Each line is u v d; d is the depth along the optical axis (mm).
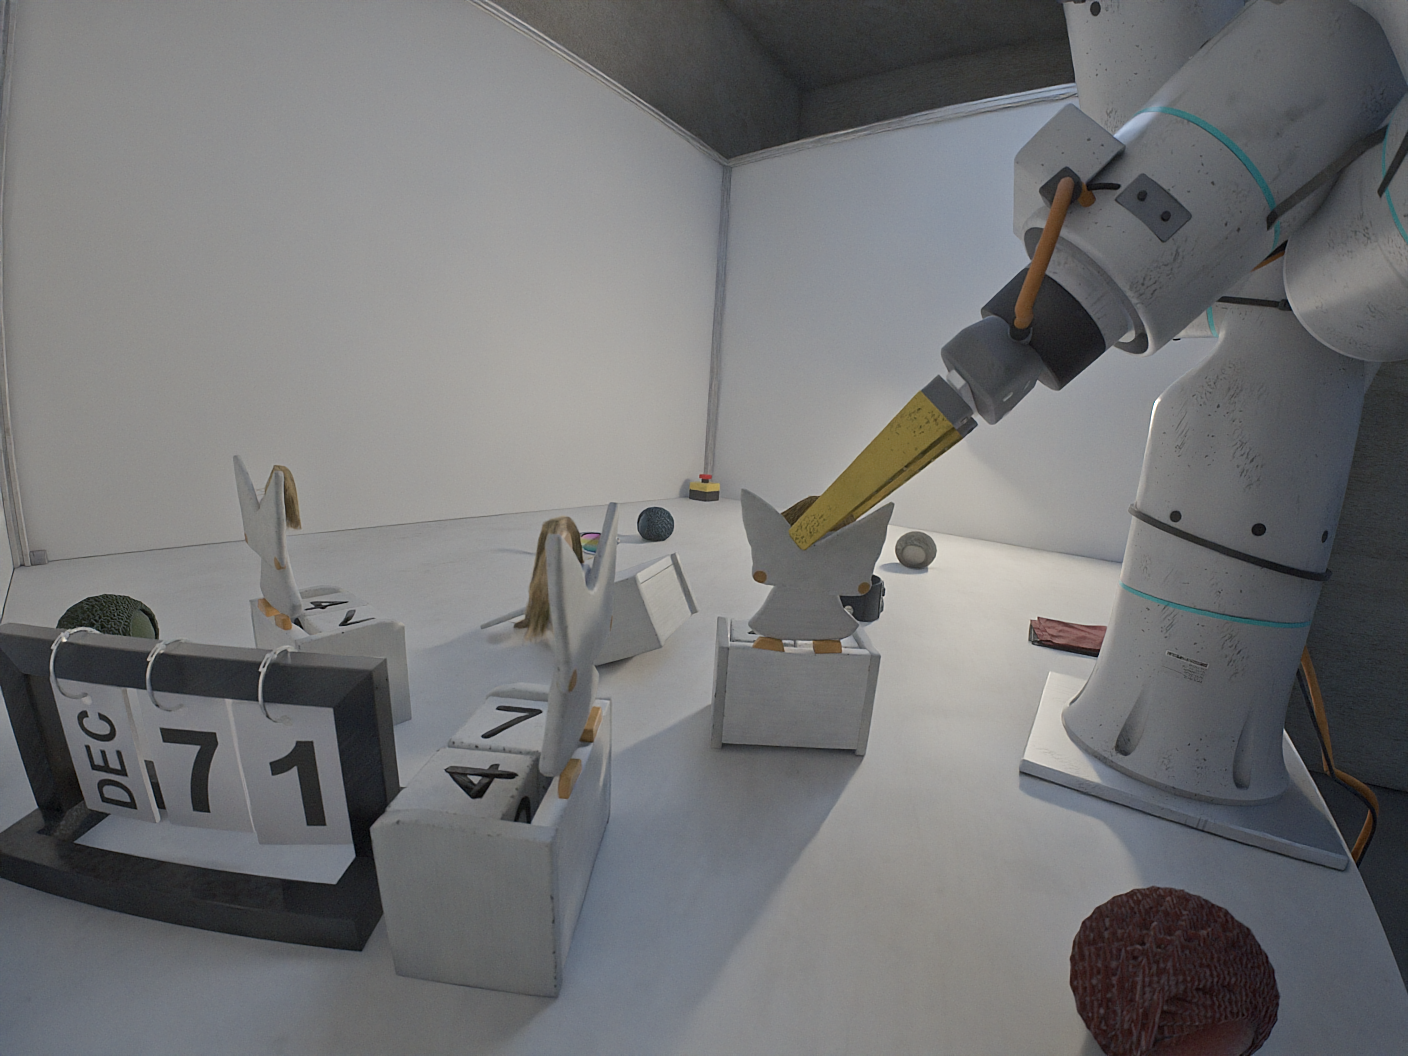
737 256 1640
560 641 185
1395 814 1293
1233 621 315
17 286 560
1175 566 339
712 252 1639
